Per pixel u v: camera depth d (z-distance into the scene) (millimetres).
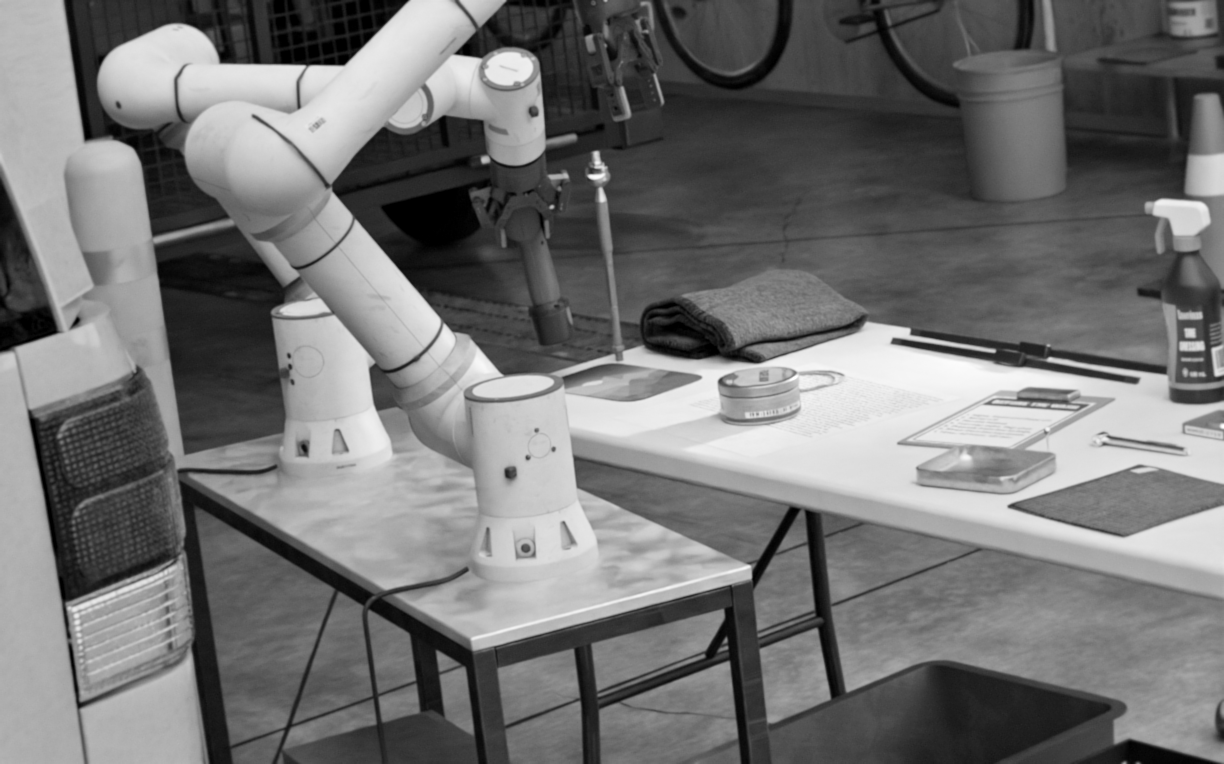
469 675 3731
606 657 5860
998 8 10385
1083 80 10175
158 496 3192
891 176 9809
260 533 4304
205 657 4672
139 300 4937
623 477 6982
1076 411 4230
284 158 3717
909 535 6354
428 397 3968
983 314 8022
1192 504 3782
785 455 4201
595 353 8121
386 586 3931
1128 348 7548
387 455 4488
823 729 4652
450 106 4399
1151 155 9678
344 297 3913
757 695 3880
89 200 4892
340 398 4438
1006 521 3834
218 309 9087
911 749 4767
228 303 9149
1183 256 4179
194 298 9266
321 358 4420
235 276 9518
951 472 3964
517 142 4442
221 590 6516
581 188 10178
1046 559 3792
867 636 5809
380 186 8185
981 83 9190
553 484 3889
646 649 5878
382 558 4044
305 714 5746
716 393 4542
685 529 6562
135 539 3171
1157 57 9311
